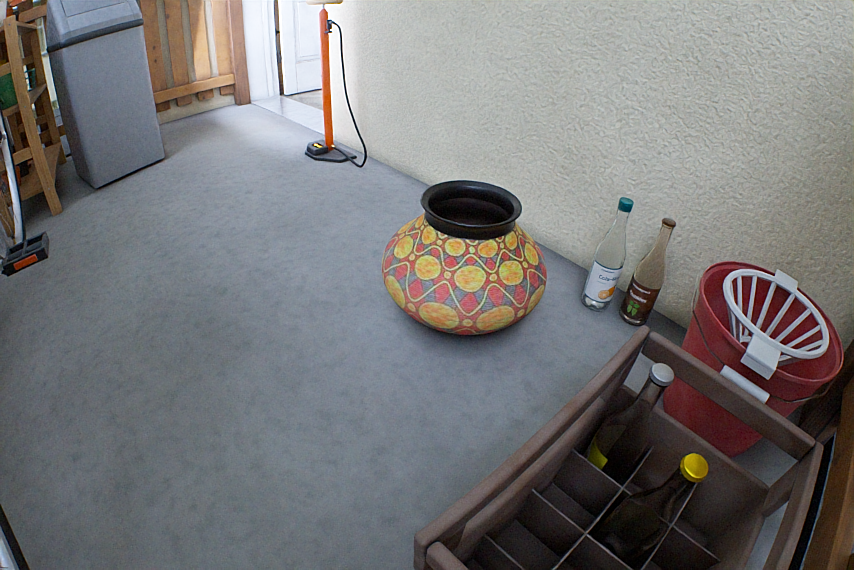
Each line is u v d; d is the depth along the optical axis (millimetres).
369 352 805
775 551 258
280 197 1306
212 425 649
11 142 1458
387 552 507
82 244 1082
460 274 706
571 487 554
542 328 870
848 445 395
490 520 410
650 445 525
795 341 529
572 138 925
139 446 595
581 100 864
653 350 473
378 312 895
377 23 1250
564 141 945
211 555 474
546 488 575
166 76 1968
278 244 1090
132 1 1187
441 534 295
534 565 484
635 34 699
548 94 922
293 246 1084
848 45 388
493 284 706
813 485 286
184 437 623
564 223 1043
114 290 915
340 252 1067
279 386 728
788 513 287
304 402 704
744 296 659
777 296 618
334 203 1276
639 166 824
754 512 385
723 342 510
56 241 1097
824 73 448
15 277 937
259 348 798
